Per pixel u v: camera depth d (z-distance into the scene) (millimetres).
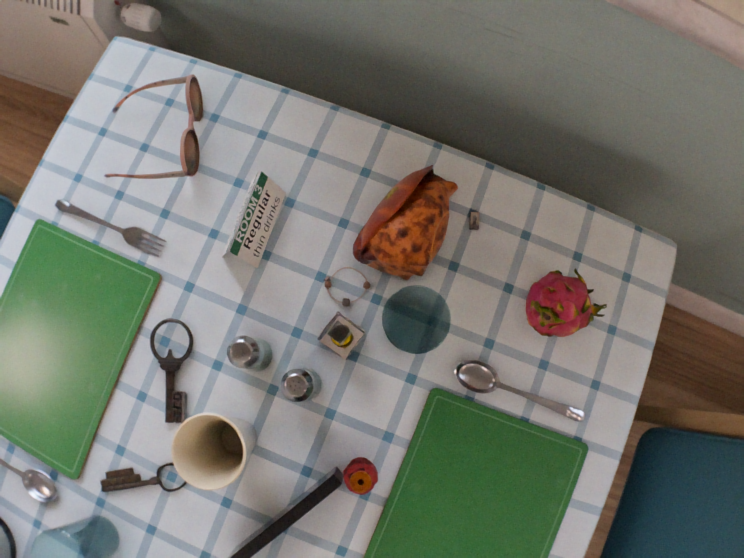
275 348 619
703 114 669
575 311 544
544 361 622
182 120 681
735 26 493
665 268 650
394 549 566
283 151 673
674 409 759
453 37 758
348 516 579
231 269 639
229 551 566
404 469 586
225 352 617
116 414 597
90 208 652
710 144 721
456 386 614
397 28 789
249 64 1082
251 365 544
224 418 475
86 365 603
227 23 949
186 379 609
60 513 567
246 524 574
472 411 602
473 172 672
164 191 659
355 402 608
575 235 657
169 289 632
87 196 656
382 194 663
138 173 664
